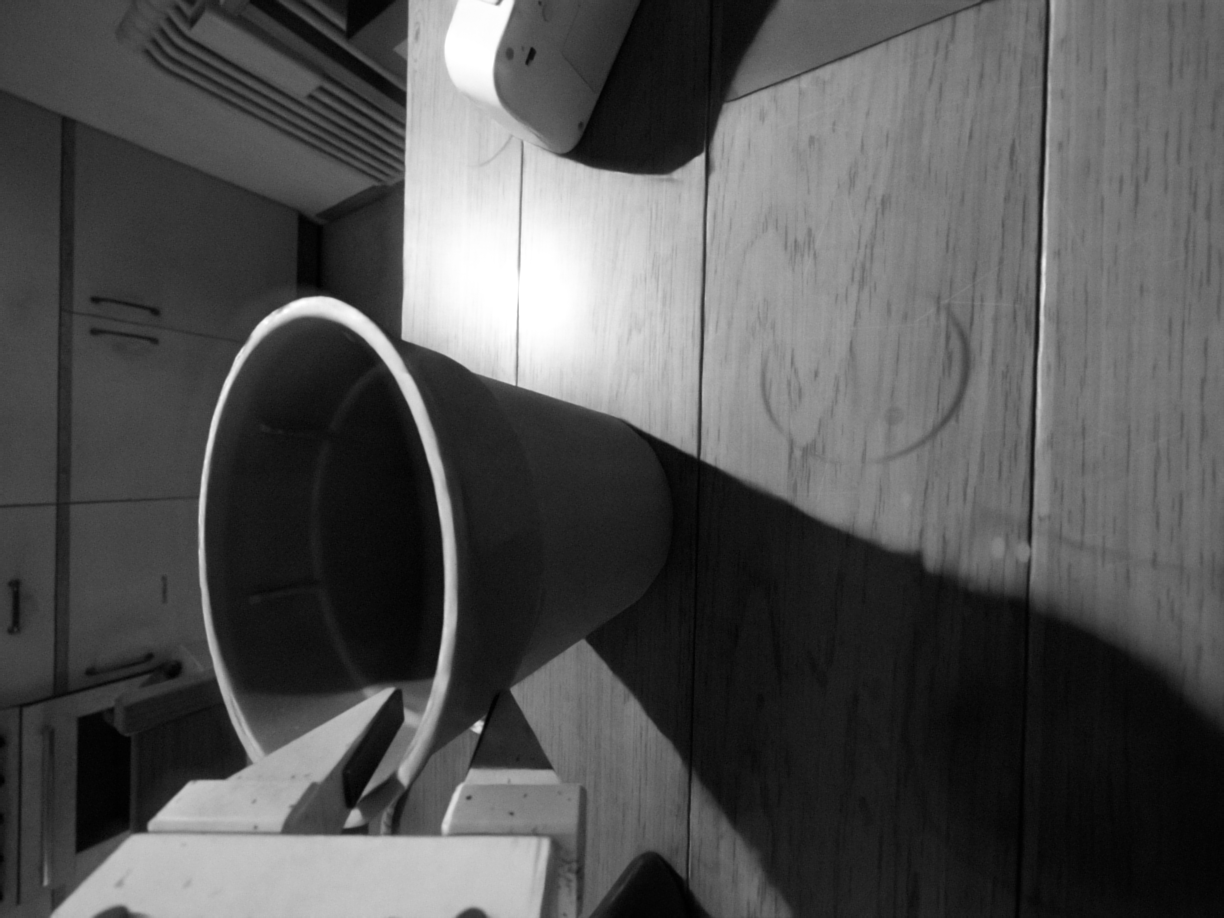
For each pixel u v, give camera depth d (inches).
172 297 60.74
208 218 63.54
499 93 9.36
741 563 9.25
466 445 5.07
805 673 8.60
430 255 14.57
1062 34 6.77
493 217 13.07
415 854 3.44
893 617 7.86
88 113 52.43
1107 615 6.49
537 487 6.06
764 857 8.98
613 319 10.90
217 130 54.71
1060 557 6.75
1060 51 6.78
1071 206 6.71
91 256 54.80
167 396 60.60
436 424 4.60
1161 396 6.23
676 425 10.02
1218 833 5.92
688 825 9.87
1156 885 6.23
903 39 7.83
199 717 19.13
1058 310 6.78
